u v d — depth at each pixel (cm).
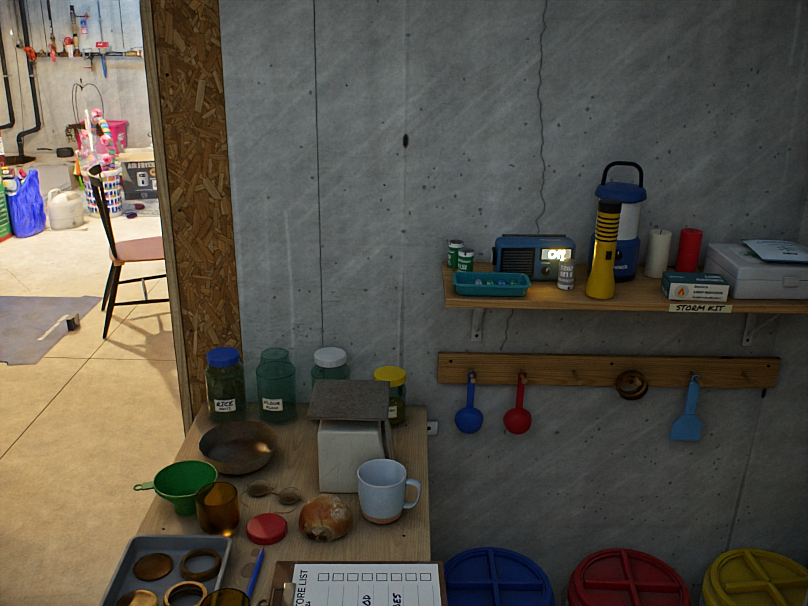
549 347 179.9
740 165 162.5
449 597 177.7
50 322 439.9
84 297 479.5
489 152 162.5
